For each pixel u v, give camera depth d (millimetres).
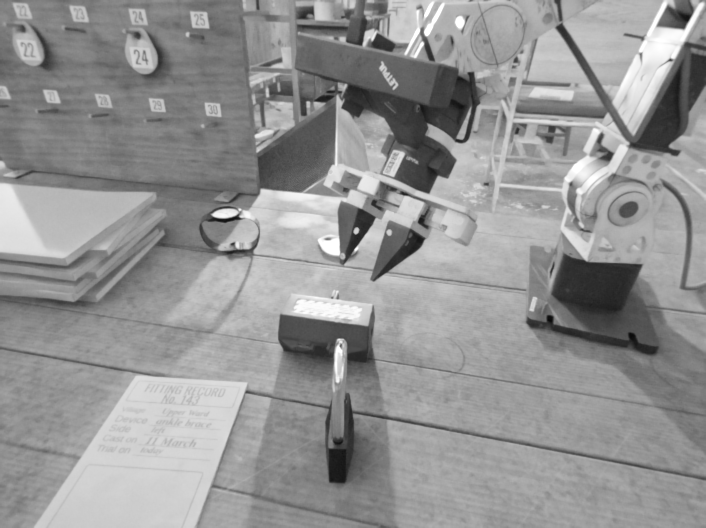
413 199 402
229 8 619
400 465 334
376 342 452
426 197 400
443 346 449
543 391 401
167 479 318
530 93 2386
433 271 572
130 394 383
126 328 462
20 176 815
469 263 591
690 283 562
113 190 775
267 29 5231
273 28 5398
